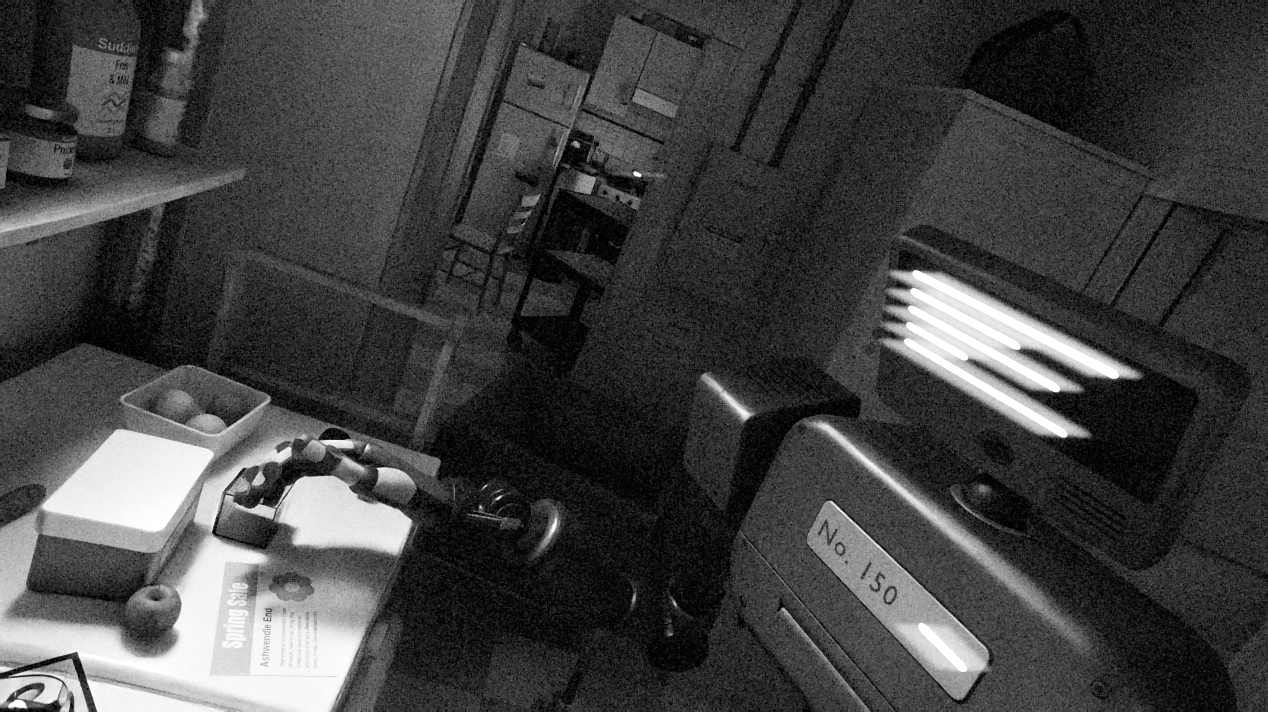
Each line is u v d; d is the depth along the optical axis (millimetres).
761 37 2910
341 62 1645
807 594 1004
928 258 815
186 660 976
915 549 885
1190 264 2133
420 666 2402
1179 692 744
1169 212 2089
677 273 3100
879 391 975
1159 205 2122
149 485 1051
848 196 2665
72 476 1015
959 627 826
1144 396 671
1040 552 861
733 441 1114
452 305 5313
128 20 1151
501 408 2570
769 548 1069
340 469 1088
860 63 2948
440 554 2413
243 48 1632
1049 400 758
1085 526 787
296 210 1744
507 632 2676
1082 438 744
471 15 1644
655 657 1476
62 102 1052
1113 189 2189
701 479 1210
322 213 1747
